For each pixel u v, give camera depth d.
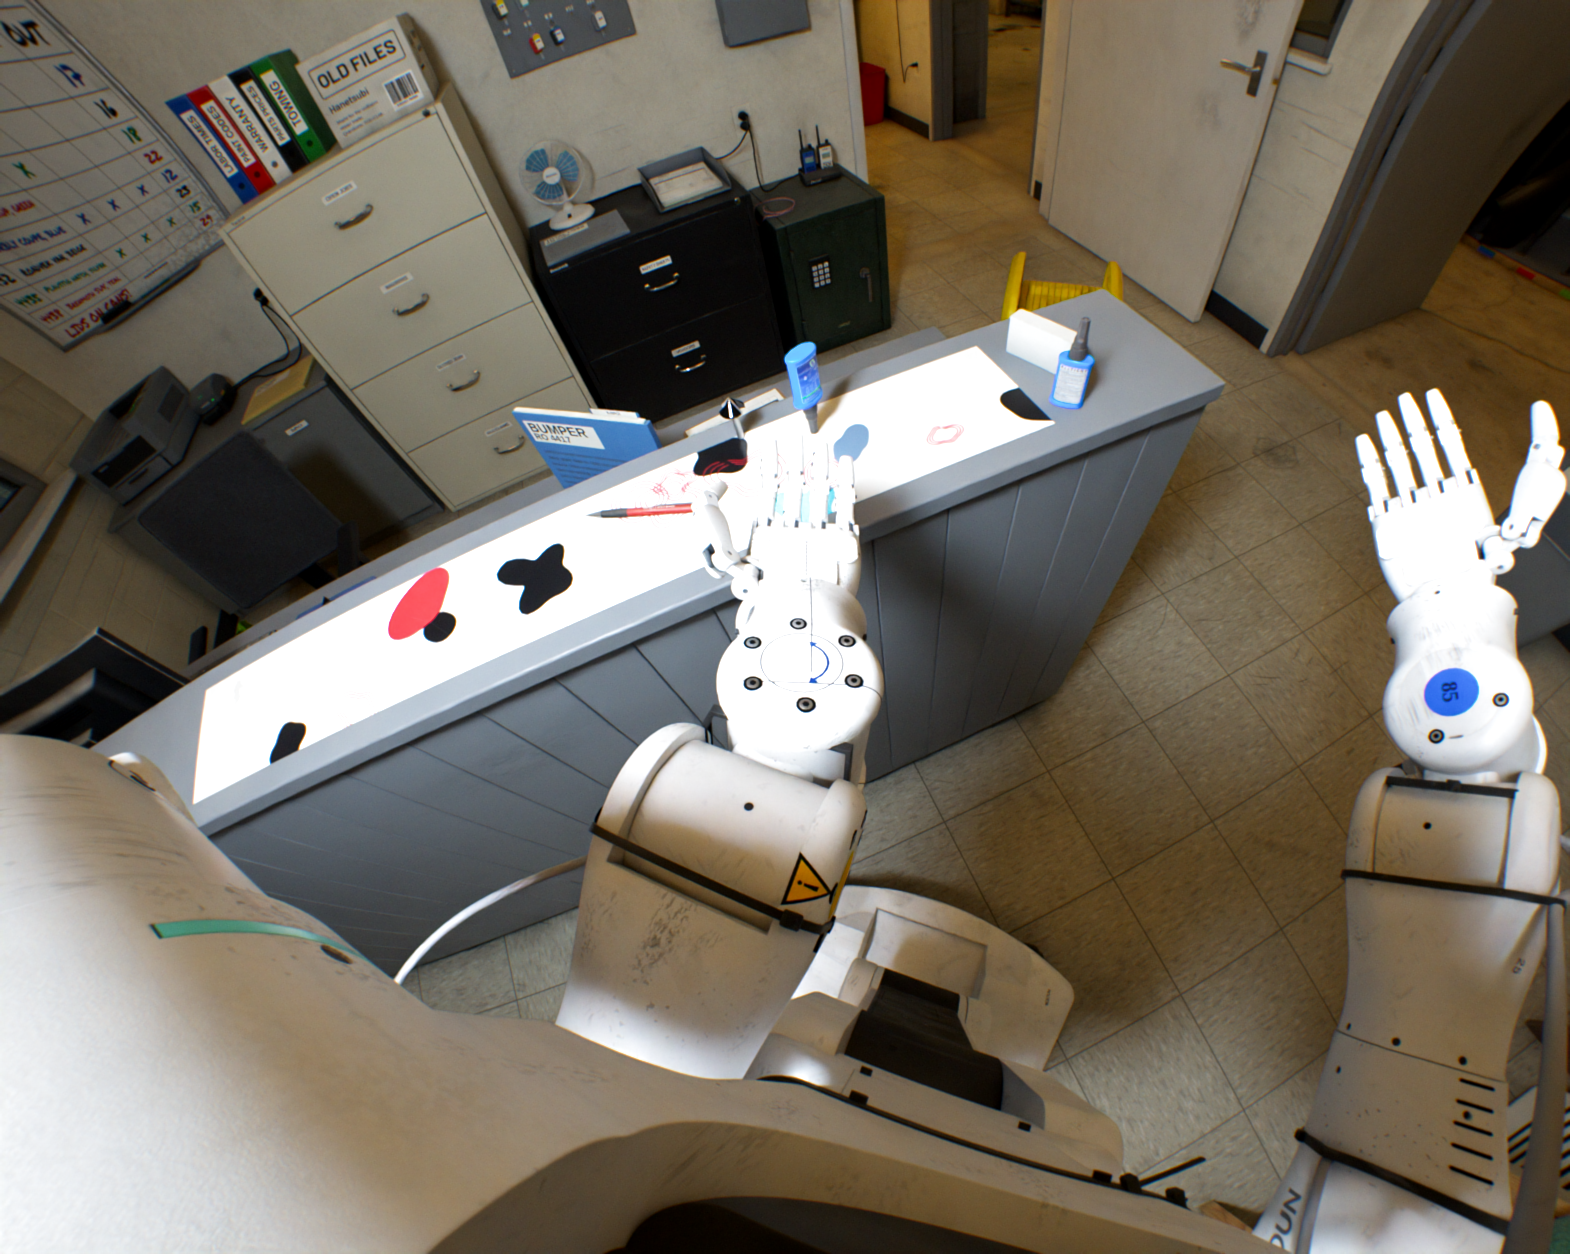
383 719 0.570
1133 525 0.879
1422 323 2.153
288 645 0.646
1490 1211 0.159
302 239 1.325
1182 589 1.681
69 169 1.153
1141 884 1.315
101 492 1.608
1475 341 2.064
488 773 0.724
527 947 1.434
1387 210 1.561
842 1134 0.108
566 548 0.646
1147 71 1.799
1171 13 1.558
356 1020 0.052
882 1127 0.130
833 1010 0.355
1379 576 1.597
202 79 1.146
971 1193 0.099
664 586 0.601
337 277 1.460
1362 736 1.382
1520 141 1.511
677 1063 0.185
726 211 1.814
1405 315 2.189
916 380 0.702
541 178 1.861
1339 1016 1.079
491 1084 0.055
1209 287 2.123
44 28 1.016
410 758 0.629
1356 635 1.520
